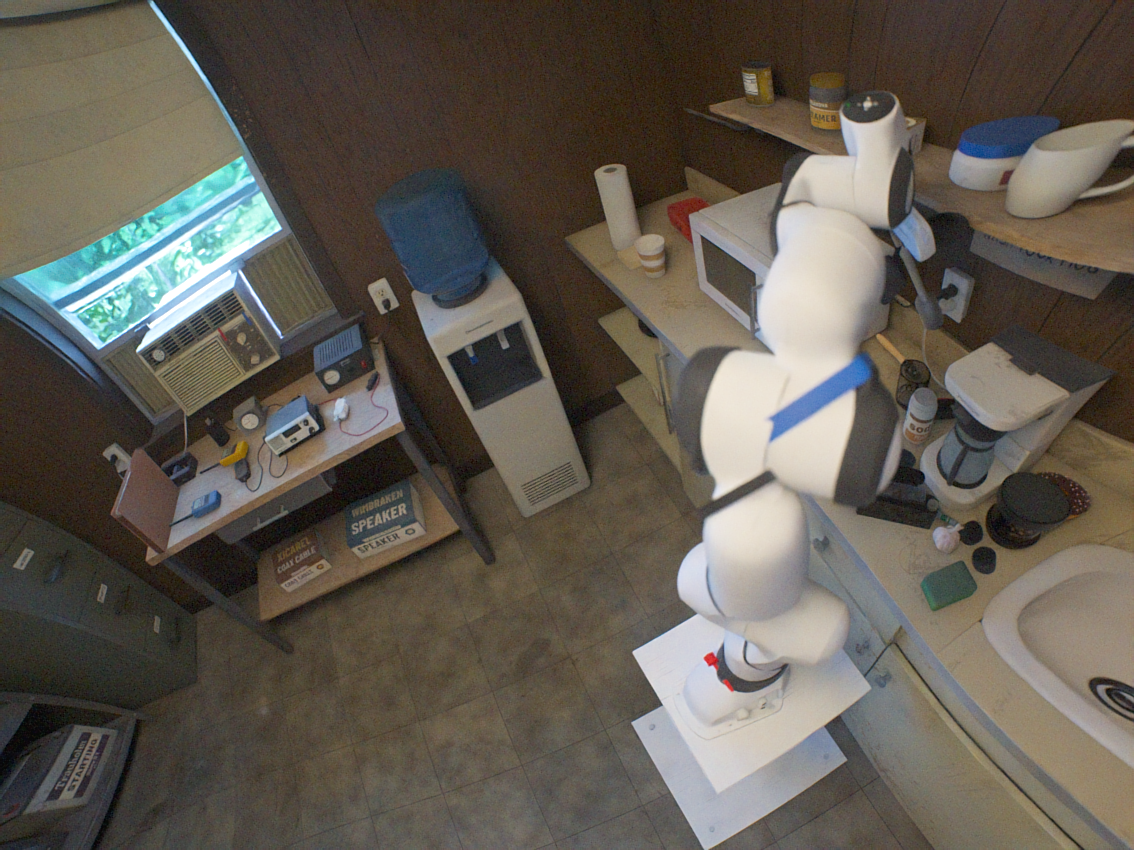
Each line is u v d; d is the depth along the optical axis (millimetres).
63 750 1769
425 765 1736
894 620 918
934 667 789
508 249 1943
